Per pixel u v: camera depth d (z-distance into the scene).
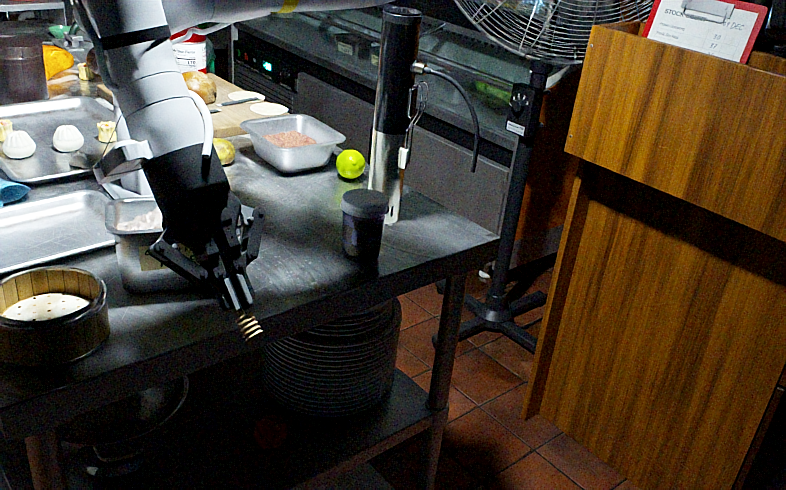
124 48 0.702
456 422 2.037
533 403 2.055
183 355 0.890
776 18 1.384
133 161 0.683
